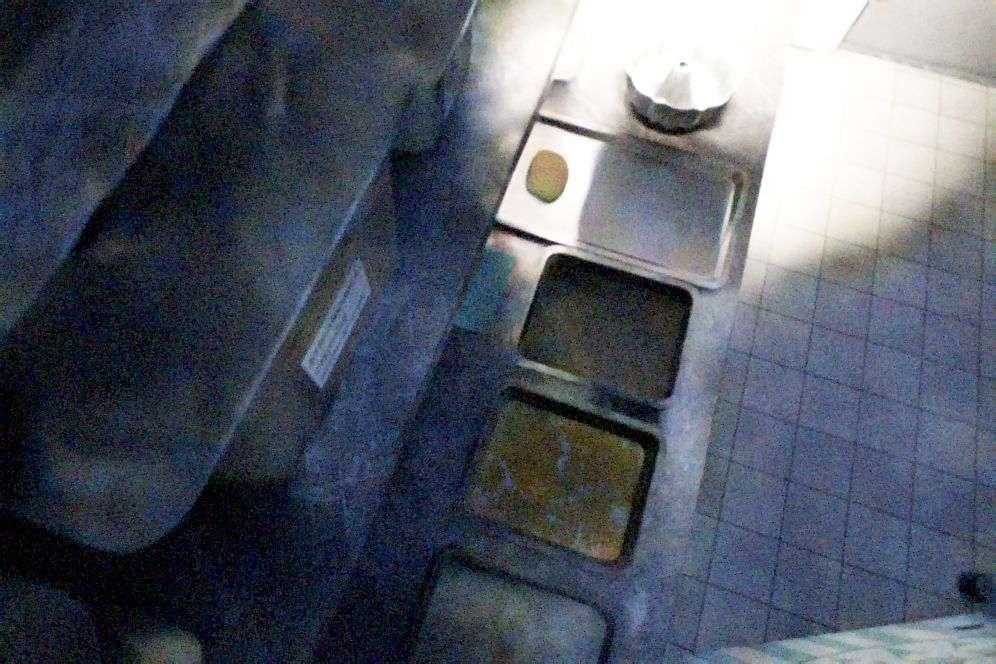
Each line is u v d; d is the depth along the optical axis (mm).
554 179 1203
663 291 1083
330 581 419
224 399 269
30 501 250
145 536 246
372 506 445
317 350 378
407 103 337
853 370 2001
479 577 906
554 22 634
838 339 2044
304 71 348
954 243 2202
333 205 310
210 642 403
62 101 108
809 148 2361
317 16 449
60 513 249
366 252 413
